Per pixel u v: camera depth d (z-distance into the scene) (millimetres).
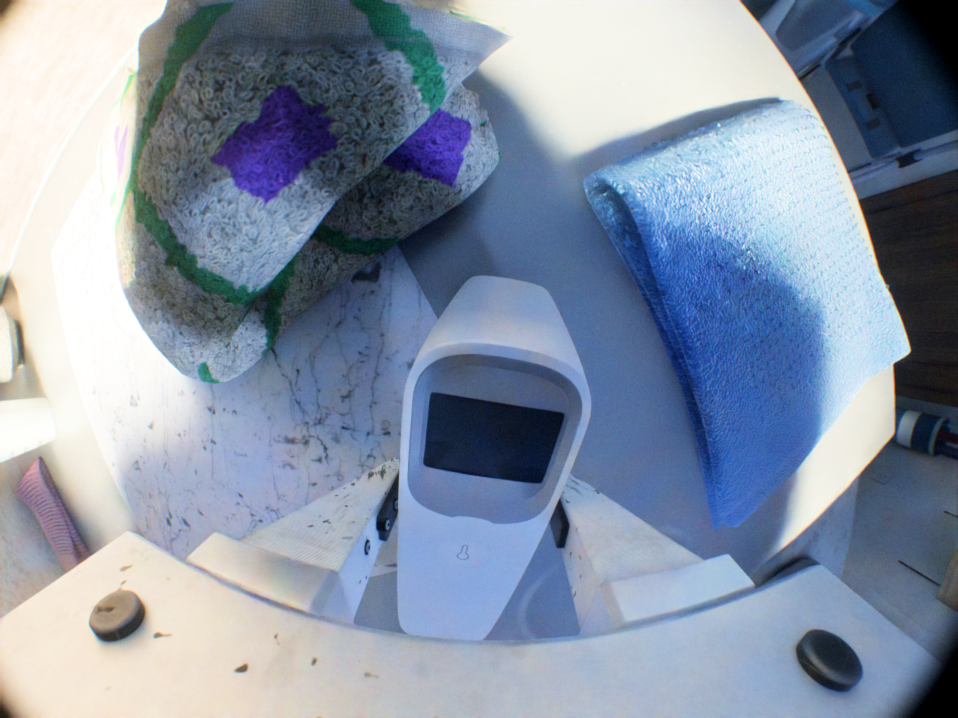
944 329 423
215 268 58
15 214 109
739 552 109
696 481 107
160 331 64
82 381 129
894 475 578
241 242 57
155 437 124
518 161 98
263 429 116
